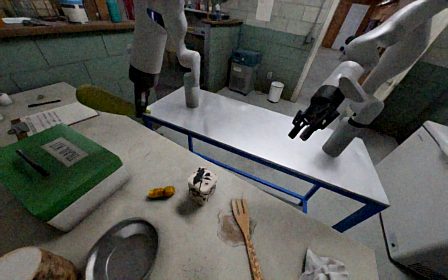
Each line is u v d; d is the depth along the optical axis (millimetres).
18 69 898
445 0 372
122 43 1342
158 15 3532
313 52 2649
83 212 454
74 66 1122
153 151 701
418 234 1117
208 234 478
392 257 1231
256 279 401
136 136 759
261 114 1035
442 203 1055
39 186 399
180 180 607
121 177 539
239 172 1598
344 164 769
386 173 1692
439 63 2028
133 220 435
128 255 413
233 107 1060
